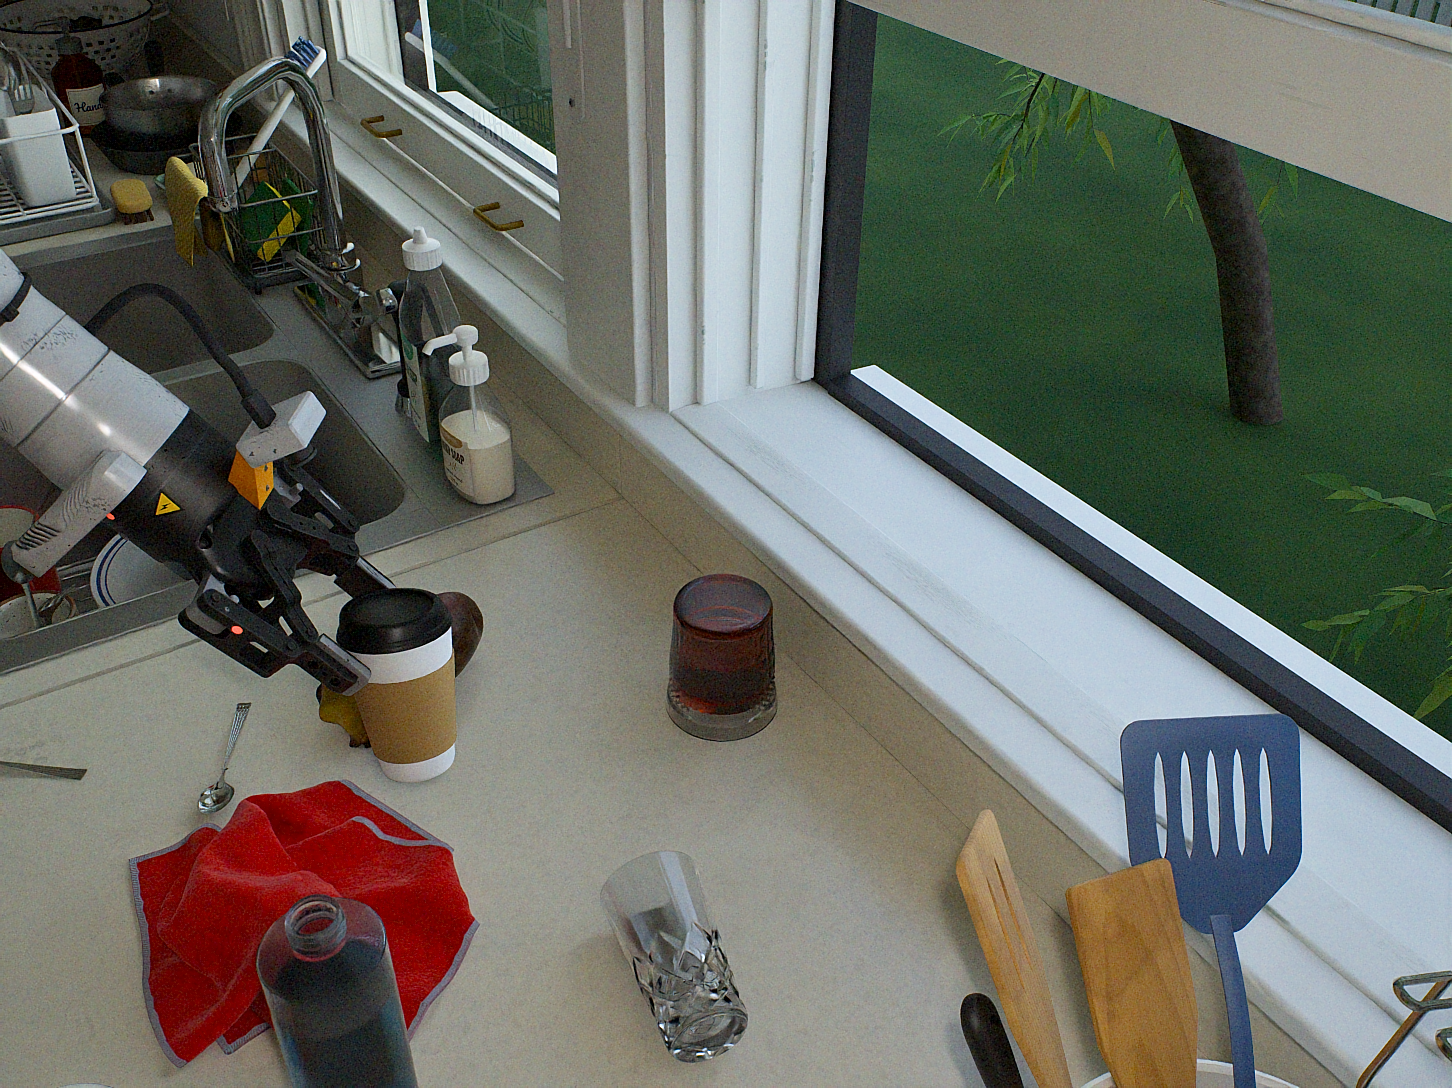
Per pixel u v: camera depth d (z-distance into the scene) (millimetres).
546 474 1304
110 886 892
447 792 964
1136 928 599
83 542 1473
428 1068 786
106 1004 819
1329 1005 695
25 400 668
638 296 1126
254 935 812
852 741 1010
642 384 1176
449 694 790
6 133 1694
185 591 1144
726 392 1202
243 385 683
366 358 1459
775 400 1211
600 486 1288
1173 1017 601
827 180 1129
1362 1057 671
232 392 1481
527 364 1372
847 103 1076
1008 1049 561
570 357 1261
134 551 1421
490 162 1488
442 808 951
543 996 826
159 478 694
